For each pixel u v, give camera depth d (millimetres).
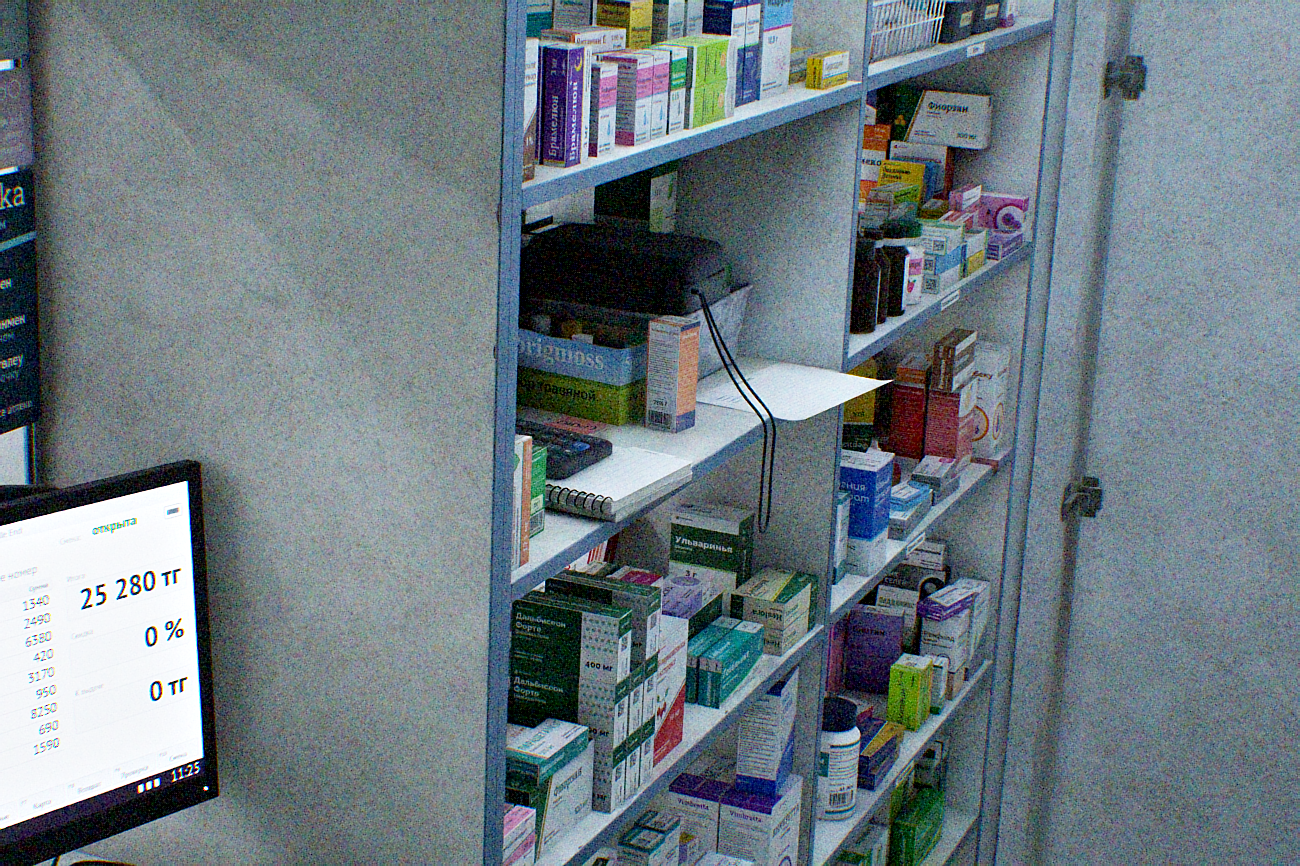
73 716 1747
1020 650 3420
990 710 3339
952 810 3388
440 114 1649
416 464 1730
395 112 1664
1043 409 3314
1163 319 3305
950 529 3290
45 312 1840
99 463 1855
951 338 3034
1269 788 3410
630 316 2298
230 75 1714
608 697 2014
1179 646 3414
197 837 1908
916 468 2962
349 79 1673
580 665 2019
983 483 3091
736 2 2093
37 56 1783
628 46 1995
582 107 1778
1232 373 3283
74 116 1782
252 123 1717
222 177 1739
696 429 2199
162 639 1800
